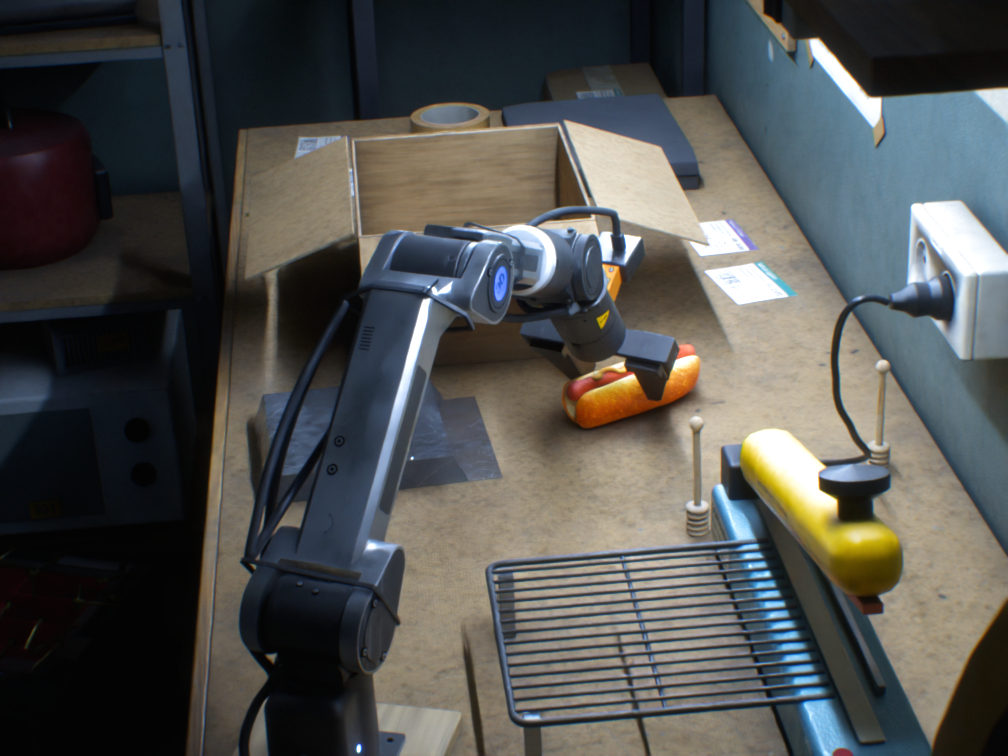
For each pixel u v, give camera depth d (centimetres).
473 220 226.2
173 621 316.5
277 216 207.0
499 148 222.6
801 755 133.8
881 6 97.3
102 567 287.0
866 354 199.0
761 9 237.8
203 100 329.3
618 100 264.3
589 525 170.8
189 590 324.8
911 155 183.1
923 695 146.0
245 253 231.5
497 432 187.4
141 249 315.1
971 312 153.4
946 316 156.4
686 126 265.4
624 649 153.3
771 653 141.3
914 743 131.3
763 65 245.2
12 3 282.5
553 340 182.0
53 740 264.8
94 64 328.5
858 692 136.3
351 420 137.0
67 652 266.9
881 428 175.1
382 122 273.0
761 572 151.5
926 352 183.3
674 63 312.0
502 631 145.3
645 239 229.6
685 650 142.2
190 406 339.1
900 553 128.1
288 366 202.9
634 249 179.7
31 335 328.2
